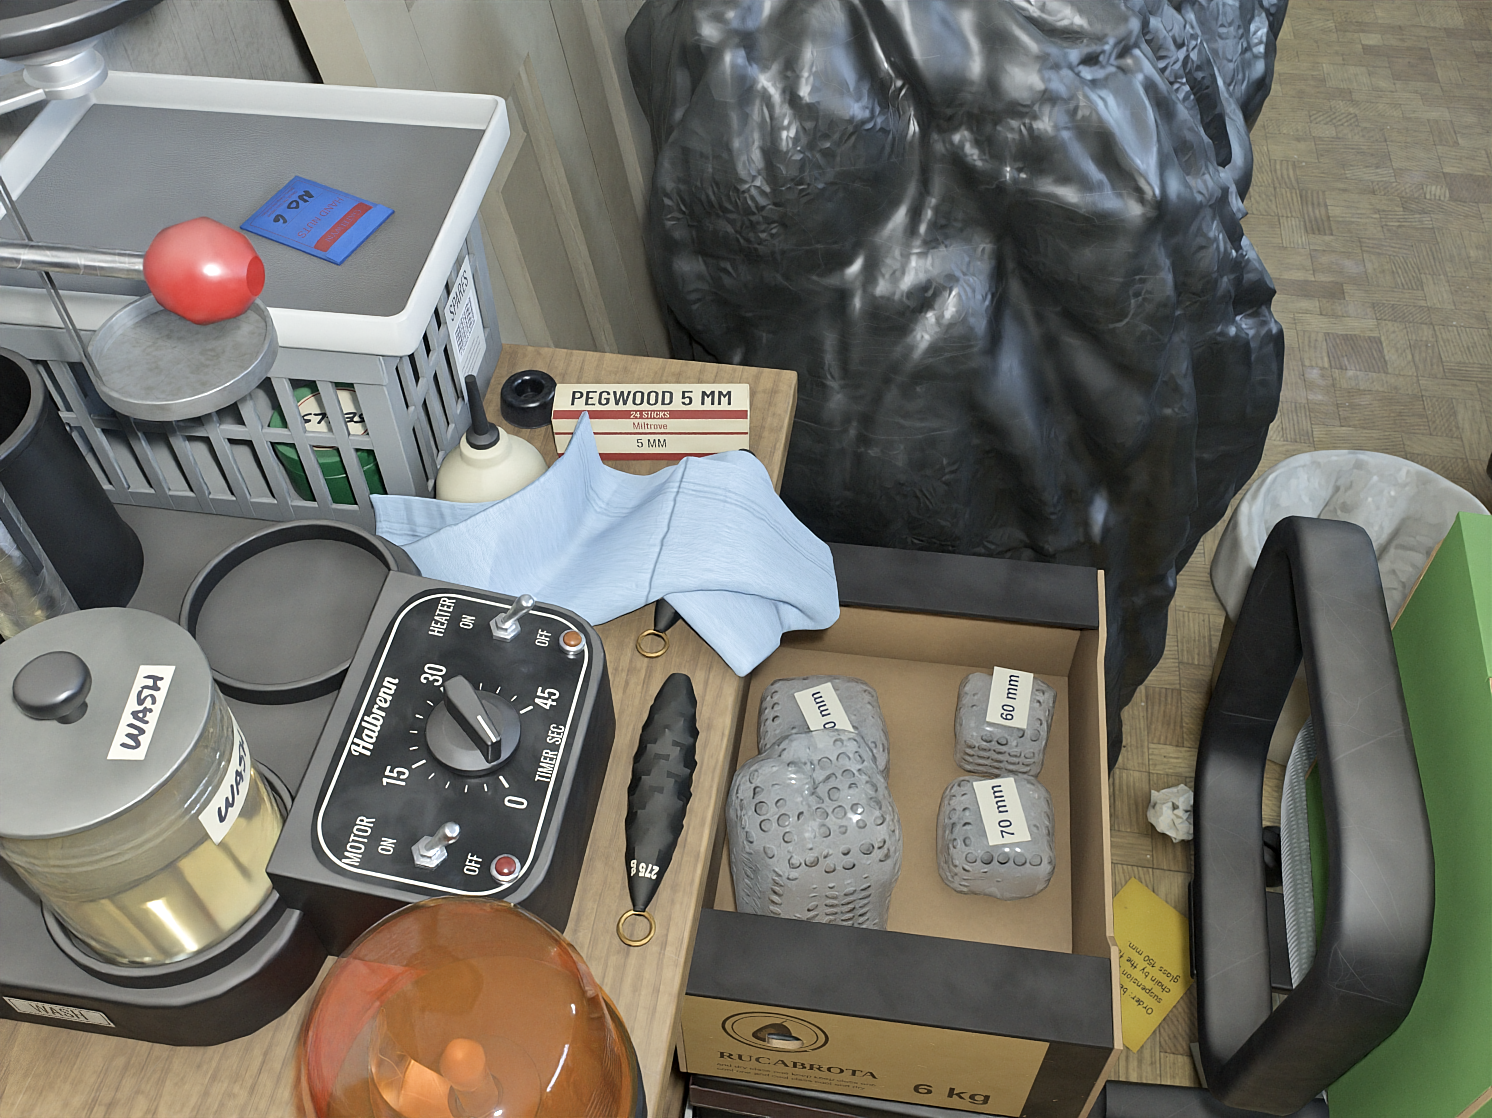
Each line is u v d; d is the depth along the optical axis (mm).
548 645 640
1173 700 1540
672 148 878
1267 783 1470
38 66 442
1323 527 781
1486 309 1962
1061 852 976
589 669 635
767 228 895
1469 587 681
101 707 499
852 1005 777
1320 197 2139
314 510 753
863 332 934
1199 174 900
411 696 613
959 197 892
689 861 641
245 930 559
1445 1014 638
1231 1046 832
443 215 709
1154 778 1476
